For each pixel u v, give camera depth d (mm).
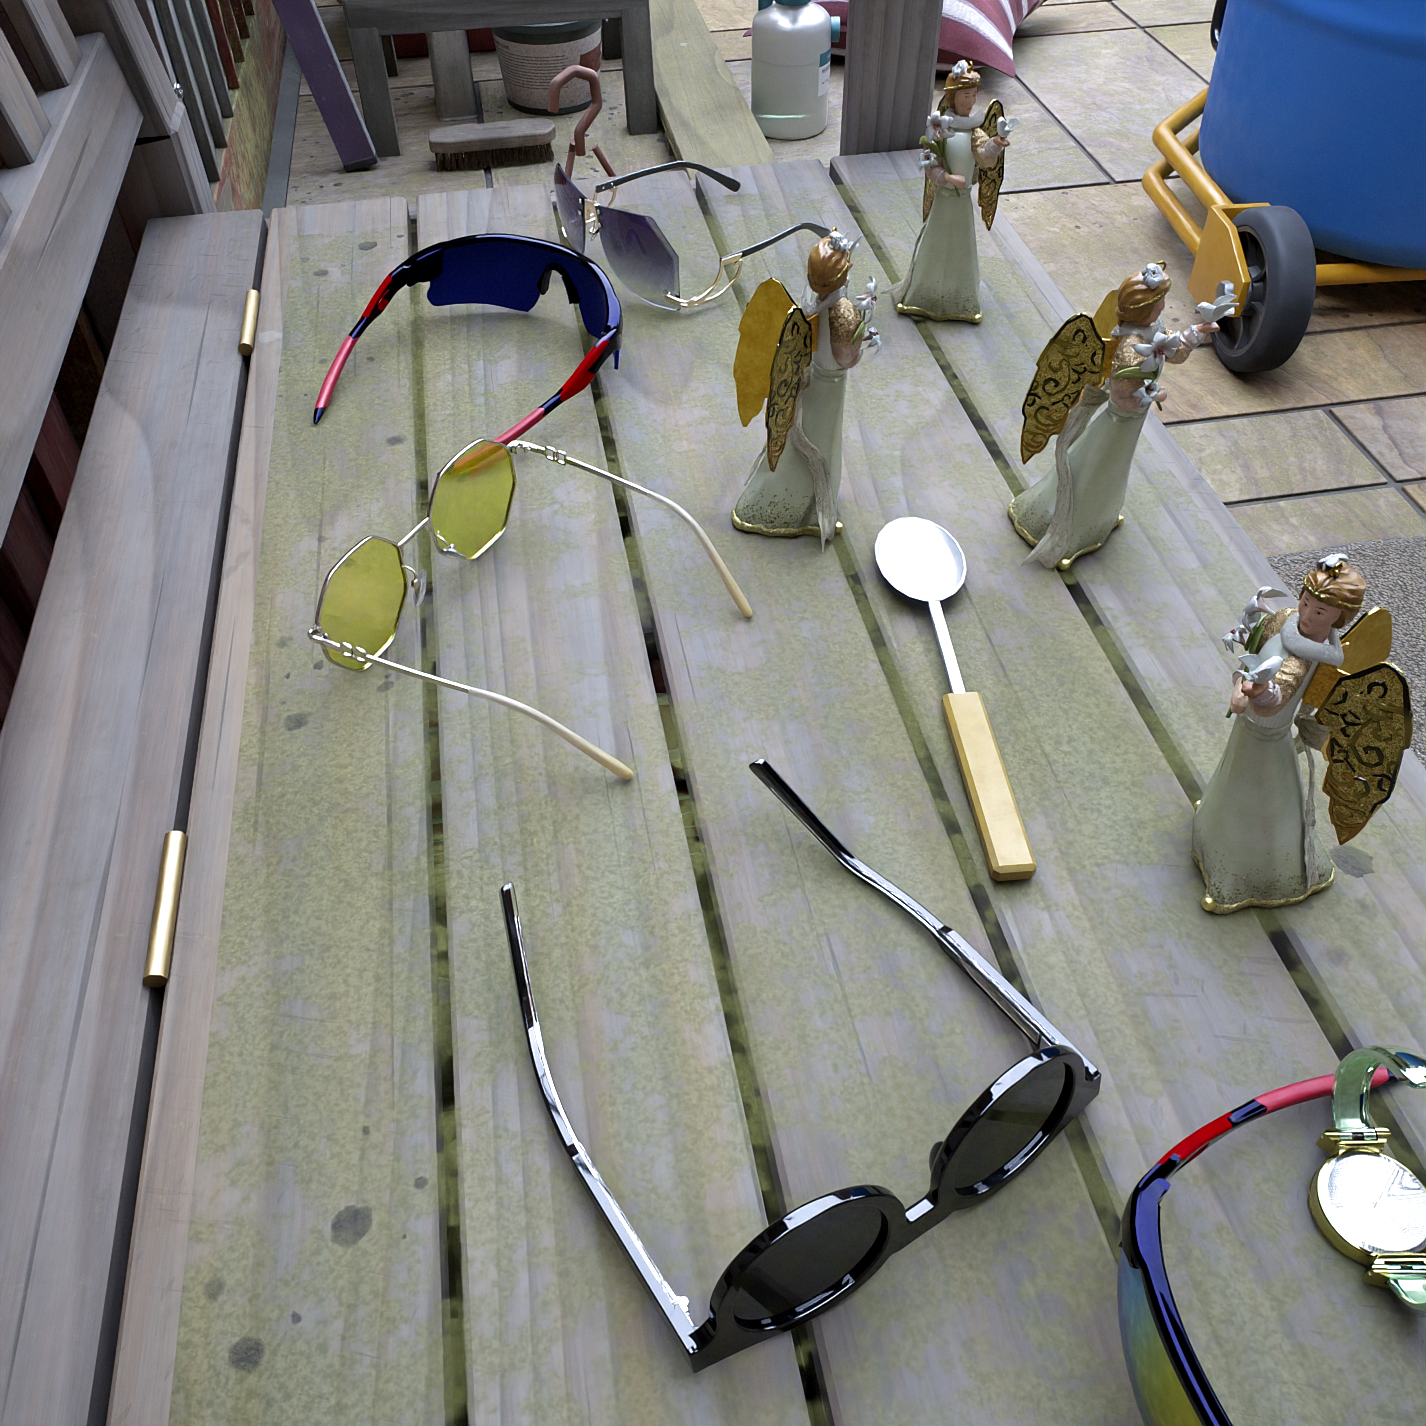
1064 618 521
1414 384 1457
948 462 601
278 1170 365
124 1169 369
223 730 486
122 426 632
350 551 478
